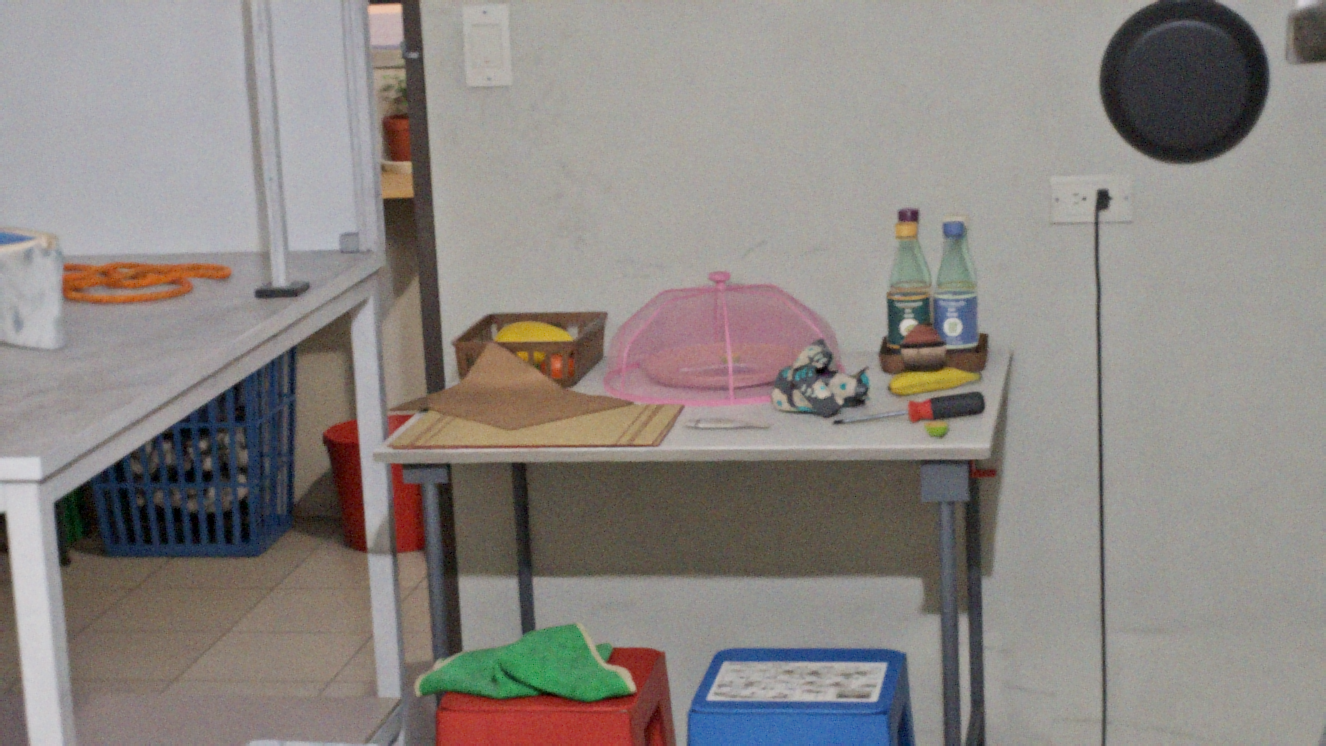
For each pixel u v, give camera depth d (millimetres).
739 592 4139
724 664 3489
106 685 5005
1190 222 3911
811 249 4012
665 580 4155
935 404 3524
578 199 4055
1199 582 4017
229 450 5774
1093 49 3884
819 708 3303
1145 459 3993
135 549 5876
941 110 3938
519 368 3865
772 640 4146
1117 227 3930
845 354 4007
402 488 5768
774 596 4131
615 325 4086
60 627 2854
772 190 4003
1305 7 3801
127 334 3443
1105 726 4071
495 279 4102
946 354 3825
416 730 4673
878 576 4097
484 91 4046
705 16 3967
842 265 4009
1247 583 4005
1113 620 4050
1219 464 3976
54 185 4102
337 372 6083
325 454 6127
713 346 4002
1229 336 3935
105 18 4034
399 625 4123
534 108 4038
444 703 3391
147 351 3323
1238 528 3990
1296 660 4016
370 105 3970
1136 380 3971
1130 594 4038
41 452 2801
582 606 4186
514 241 4085
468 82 4036
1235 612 4017
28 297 3361
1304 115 3853
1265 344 3929
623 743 3347
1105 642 4031
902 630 4108
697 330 3734
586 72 4014
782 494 4096
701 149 4009
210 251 4081
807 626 4132
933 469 3450
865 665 3457
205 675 5036
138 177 4077
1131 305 3950
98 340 3411
